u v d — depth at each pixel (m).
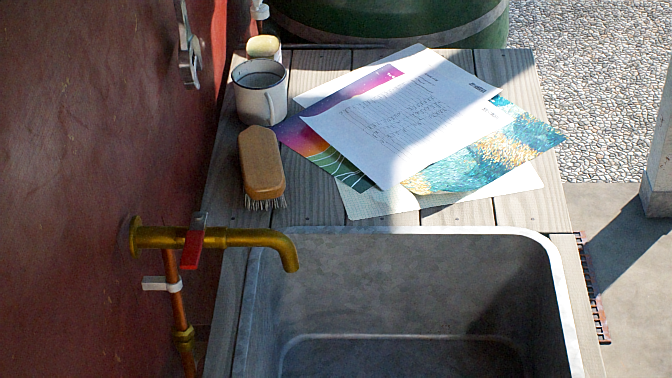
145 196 1.197
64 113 0.890
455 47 1.871
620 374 2.333
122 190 1.074
